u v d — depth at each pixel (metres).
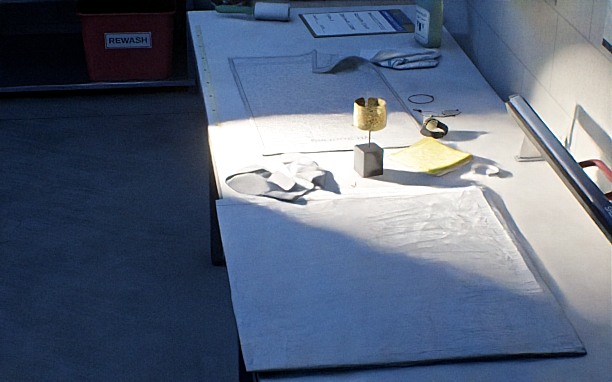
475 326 2.178
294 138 2.949
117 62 5.564
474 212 2.595
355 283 2.321
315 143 2.923
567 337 2.150
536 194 2.694
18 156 5.019
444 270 2.371
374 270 2.366
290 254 2.423
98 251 4.296
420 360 2.082
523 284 2.320
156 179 4.834
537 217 2.593
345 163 2.832
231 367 3.655
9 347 3.740
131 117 5.409
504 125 3.048
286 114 3.088
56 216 4.536
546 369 2.079
